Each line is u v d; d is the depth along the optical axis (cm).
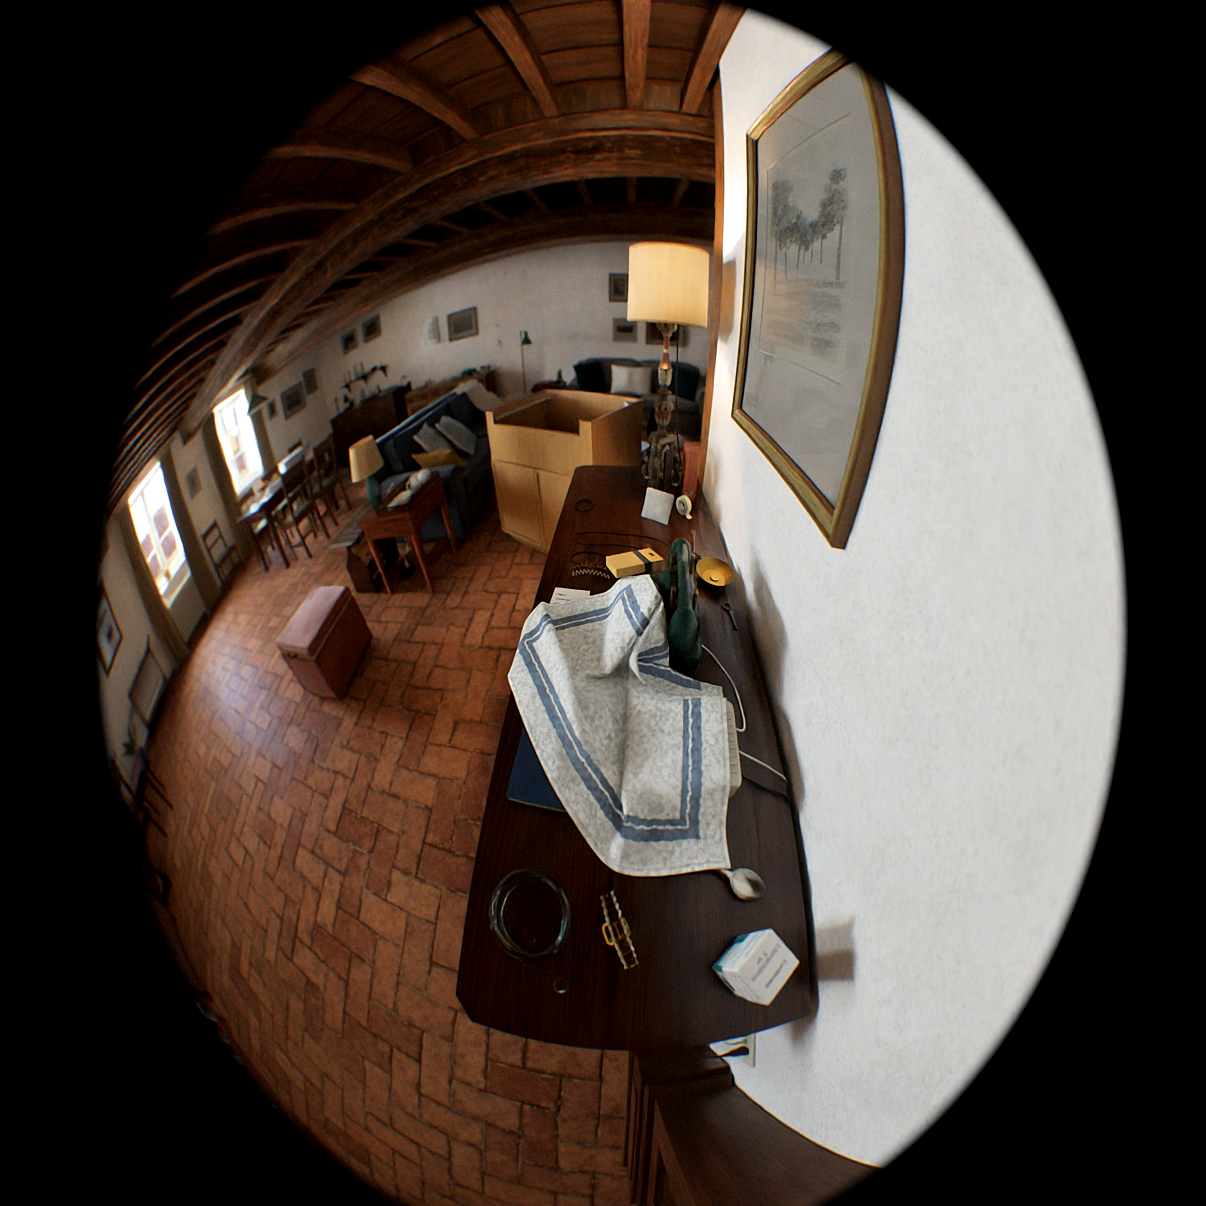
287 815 96.8
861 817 30.2
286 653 123.0
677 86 37.5
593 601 79.6
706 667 67.3
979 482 13.5
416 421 245.2
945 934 10.7
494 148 66.4
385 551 225.3
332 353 357.5
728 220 61.1
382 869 96.2
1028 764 7.2
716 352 100.1
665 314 76.1
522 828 46.7
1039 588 7.4
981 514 13.9
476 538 249.0
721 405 96.1
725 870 40.6
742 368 69.4
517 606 197.1
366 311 235.1
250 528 209.3
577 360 426.0
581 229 202.0
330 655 135.2
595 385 396.5
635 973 33.1
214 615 199.4
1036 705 7.3
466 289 344.8
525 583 211.1
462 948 33.5
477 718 147.4
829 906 31.9
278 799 100.1
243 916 47.7
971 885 10.0
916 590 24.2
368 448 149.7
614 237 213.0
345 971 62.0
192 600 158.7
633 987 31.8
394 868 97.8
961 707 16.8
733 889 39.0
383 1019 55.1
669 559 74.8
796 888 38.4
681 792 47.4
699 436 415.9
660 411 104.4
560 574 87.1
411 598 203.7
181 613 138.6
